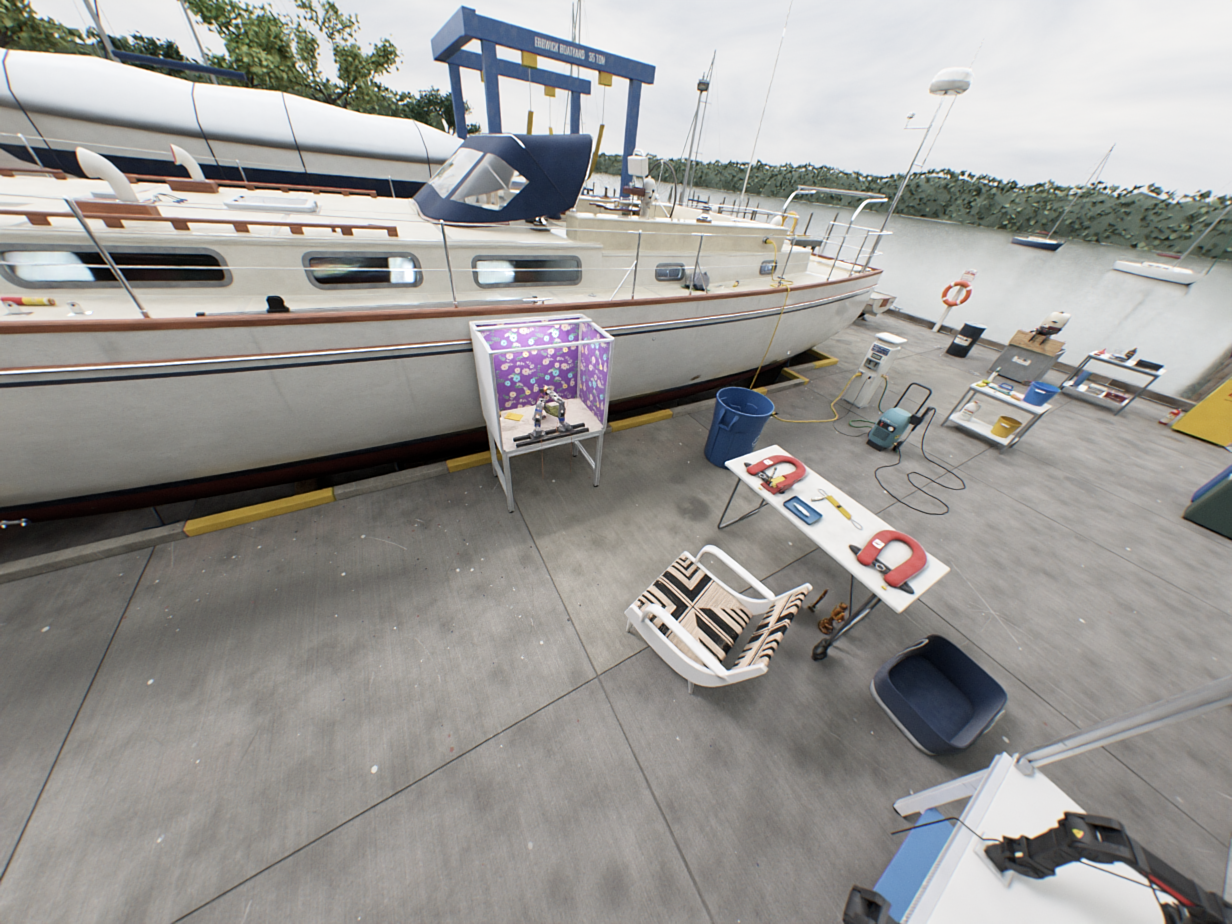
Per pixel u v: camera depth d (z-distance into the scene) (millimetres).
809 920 1656
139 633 2302
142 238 2334
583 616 2673
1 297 2074
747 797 1969
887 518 3833
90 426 2229
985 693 2390
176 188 3726
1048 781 1415
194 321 2148
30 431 2129
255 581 2638
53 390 2060
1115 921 1144
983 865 1214
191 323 2147
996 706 2285
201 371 2296
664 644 2244
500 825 1796
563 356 3374
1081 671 2716
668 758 2068
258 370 2427
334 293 2886
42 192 3022
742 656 1987
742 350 4938
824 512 2731
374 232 3069
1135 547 3857
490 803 1853
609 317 3501
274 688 2145
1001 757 1465
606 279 3972
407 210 4301
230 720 2010
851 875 1779
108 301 2306
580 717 2181
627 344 3800
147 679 2119
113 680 2100
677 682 2385
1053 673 2683
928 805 1811
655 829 1838
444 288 3247
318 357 2542
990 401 6548
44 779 1767
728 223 4714
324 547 2911
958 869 1201
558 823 1821
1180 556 3815
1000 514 4068
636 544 3240
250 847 1663
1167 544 3946
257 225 2619
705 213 4449
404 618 2536
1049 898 1169
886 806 1996
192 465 2665
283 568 2737
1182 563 3735
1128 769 2248
